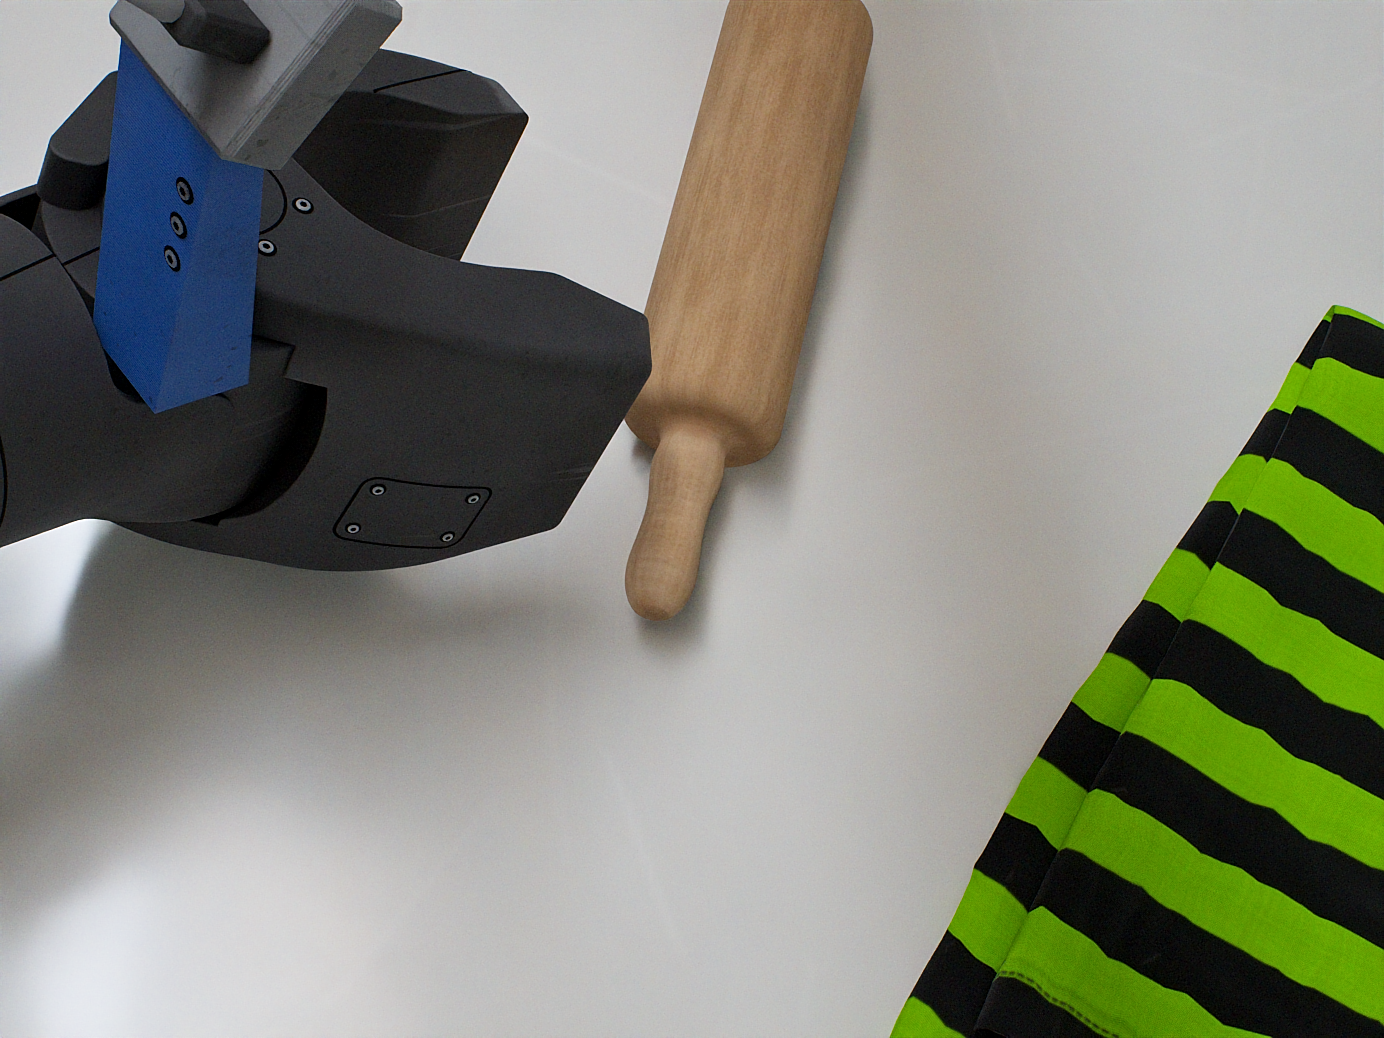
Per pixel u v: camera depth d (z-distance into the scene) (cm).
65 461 41.2
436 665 53.4
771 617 55.1
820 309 59.0
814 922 51.9
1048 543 56.9
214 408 43.3
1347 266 61.8
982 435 58.0
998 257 60.4
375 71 48.2
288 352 43.3
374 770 52.1
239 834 51.1
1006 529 56.9
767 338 54.0
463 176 51.4
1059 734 54.2
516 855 51.7
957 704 54.7
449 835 51.7
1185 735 53.6
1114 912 51.5
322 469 46.0
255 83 34.4
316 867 51.0
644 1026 50.4
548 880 51.5
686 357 53.3
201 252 37.4
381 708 52.8
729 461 55.4
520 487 48.6
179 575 53.6
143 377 40.7
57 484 41.4
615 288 58.5
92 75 59.2
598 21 62.1
